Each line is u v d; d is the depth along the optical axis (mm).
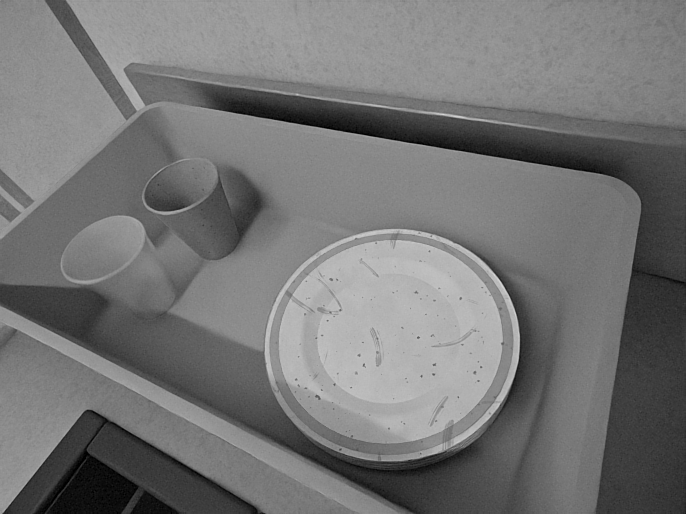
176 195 504
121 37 549
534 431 340
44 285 455
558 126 349
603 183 332
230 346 448
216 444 394
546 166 353
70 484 399
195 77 500
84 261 485
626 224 307
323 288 424
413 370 367
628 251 294
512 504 323
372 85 434
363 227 496
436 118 390
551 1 312
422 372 364
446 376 358
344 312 412
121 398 438
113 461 389
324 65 442
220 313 475
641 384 364
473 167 374
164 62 549
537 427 335
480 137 385
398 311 403
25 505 379
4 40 1457
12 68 1495
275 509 354
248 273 502
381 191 444
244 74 502
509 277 439
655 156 330
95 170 477
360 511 229
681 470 325
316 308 415
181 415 277
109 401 438
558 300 414
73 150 1740
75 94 1694
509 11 329
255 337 449
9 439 432
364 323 401
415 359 372
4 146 1531
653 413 350
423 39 375
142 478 375
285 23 424
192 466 386
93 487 424
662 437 339
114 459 390
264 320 460
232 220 509
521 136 366
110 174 492
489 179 375
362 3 374
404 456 317
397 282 422
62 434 426
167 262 534
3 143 1526
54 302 466
